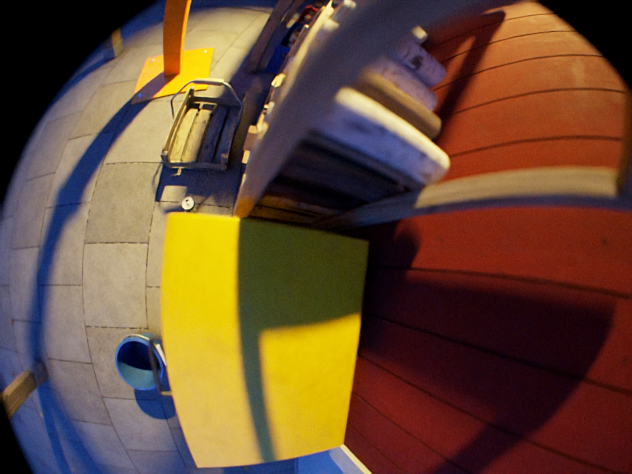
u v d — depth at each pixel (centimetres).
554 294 23.2
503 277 32.9
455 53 26.4
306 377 49.6
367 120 23.7
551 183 16.7
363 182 41.6
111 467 45.5
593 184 11.0
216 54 46.4
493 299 33.1
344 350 53.7
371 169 35.7
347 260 50.0
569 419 17.6
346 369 55.1
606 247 14.2
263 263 40.7
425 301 46.6
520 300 28.6
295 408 49.4
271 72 70.2
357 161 33.7
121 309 59.8
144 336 61.0
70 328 39.8
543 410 22.4
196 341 35.9
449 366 40.4
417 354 47.9
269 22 29.4
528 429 23.8
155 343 63.8
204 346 36.9
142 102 36.7
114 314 57.5
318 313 48.5
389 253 56.6
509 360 29.7
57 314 33.2
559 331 22.2
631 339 10.1
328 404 54.2
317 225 76.1
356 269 51.6
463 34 20.0
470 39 19.6
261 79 69.6
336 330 51.6
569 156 16.1
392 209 44.1
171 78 39.2
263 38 39.5
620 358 11.6
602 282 15.5
